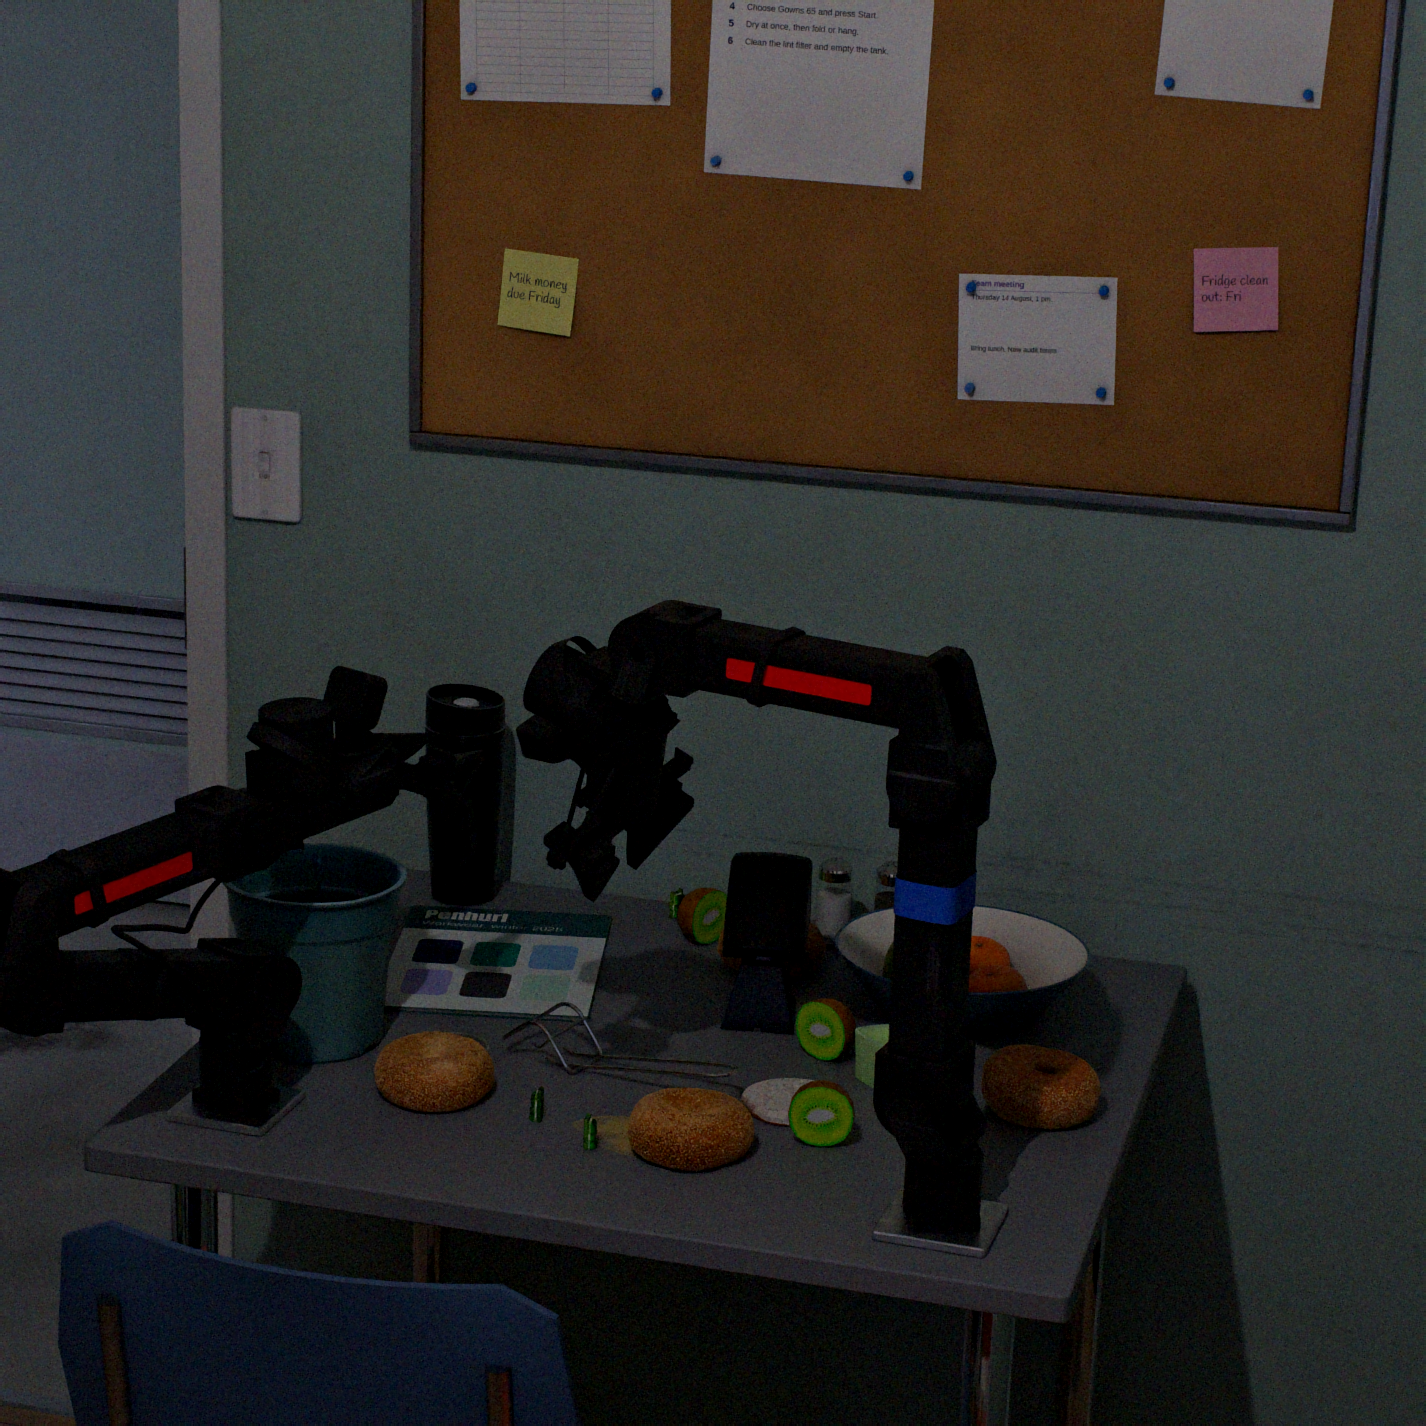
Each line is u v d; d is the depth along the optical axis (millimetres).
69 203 5009
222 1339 2307
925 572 3106
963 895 2447
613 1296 3425
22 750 5303
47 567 5196
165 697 5204
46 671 5270
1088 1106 2719
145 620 5188
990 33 2935
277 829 2634
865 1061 2802
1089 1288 3134
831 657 2431
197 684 3358
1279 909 3096
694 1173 2622
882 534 3108
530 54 3064
